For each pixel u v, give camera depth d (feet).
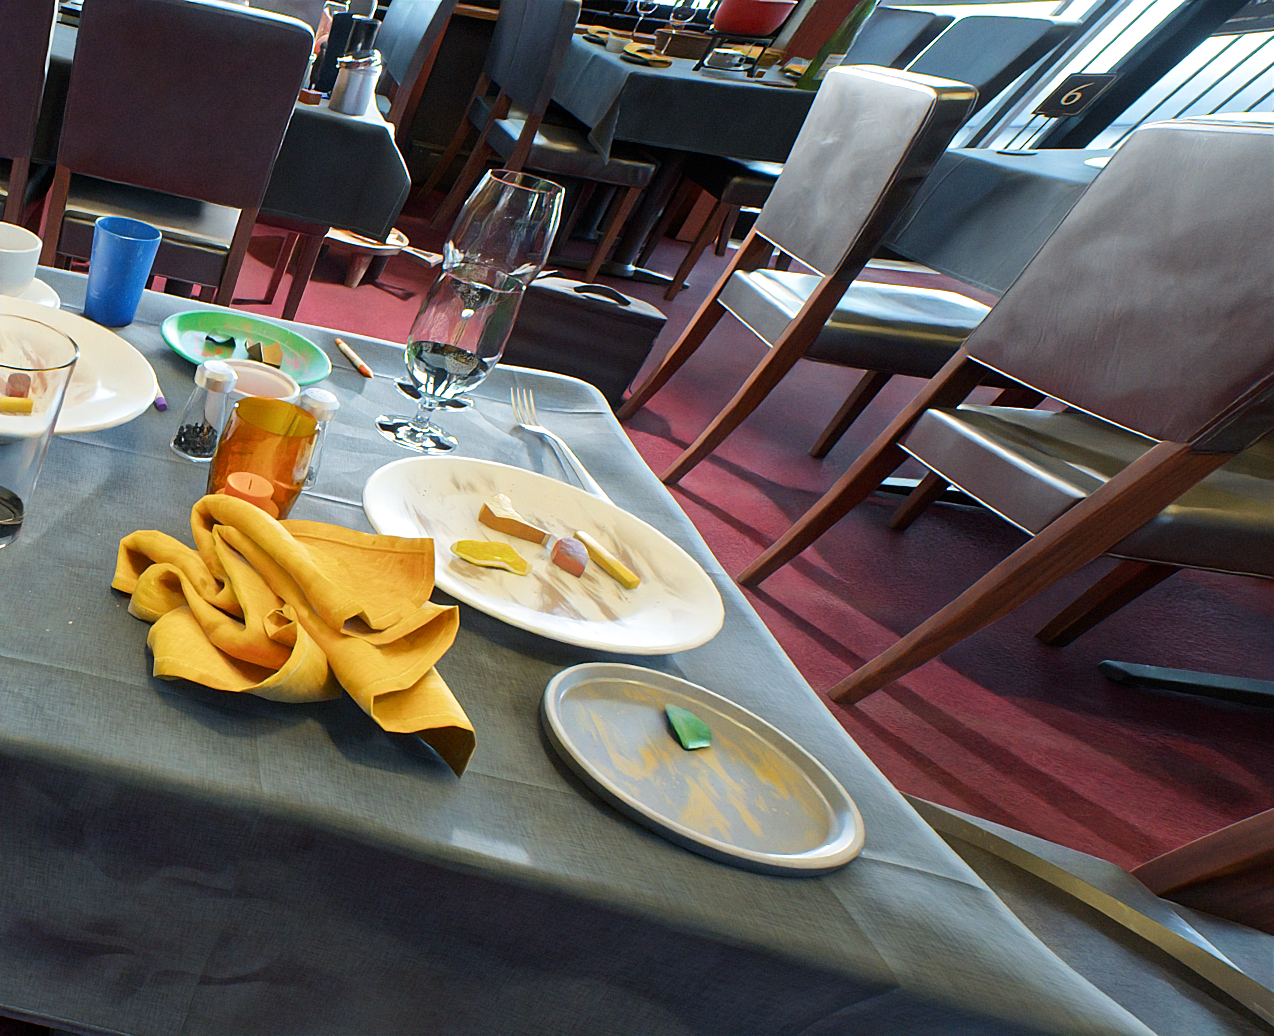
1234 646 8.709
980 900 2.136
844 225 8.657
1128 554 6.540
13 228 3.784
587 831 2.100
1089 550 6.542
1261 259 6.184
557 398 3.974
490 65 15.763
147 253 3.685
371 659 2.156
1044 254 7.093
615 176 13.834
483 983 2.141
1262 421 6.146
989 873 3.648
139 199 8.571
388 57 15.143
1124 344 6.560
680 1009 2.090
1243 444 6.197
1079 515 6.490
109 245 3.664
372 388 3.780
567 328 10.870
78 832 2.085
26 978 2.342
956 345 8.821
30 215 8.710
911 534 9.609
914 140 8.191
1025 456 6.910
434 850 1.947
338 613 2.182
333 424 3.474
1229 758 7.504
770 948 1.944
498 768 2.214
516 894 1.977
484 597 2.644
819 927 1.991
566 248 16.063
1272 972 3.643
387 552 2.434
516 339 11.101
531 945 2.065
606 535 3.064
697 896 1.989
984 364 7.256
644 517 3.274
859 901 2.061
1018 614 8.675
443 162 16.829
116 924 2.198
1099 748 7.351
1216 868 3.759
